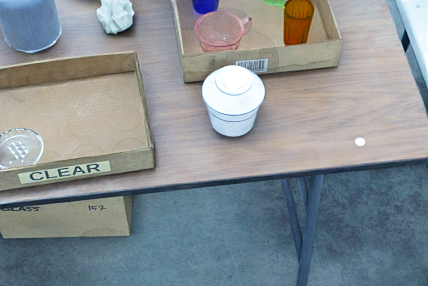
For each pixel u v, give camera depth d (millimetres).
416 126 1386
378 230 2112
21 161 1320
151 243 2074
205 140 1358
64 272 2020
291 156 1342
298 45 1399
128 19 1475
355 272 2038
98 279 2010
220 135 1365
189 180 1309
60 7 1538
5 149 1333
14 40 1444
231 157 1338
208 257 2054
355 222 2125
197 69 1406
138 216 2121
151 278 2015
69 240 2074
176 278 2017
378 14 1546
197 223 2113
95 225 2030
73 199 1296
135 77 1433
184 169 1322
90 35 1497
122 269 2028
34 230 2040
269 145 1355
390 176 2215
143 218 2118
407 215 2141
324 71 1456
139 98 1404
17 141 1344
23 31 1418
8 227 2022
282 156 1342
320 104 1410
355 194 2177
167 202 2149
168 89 1423
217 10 1537
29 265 2029
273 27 1514
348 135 1371
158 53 1473
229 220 2120
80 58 1388
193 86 1428
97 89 1414
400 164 1351
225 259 2051
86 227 2037
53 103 1393
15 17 1389
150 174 1315
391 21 1536
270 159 1338
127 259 2045
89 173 1293
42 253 2050
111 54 1394
